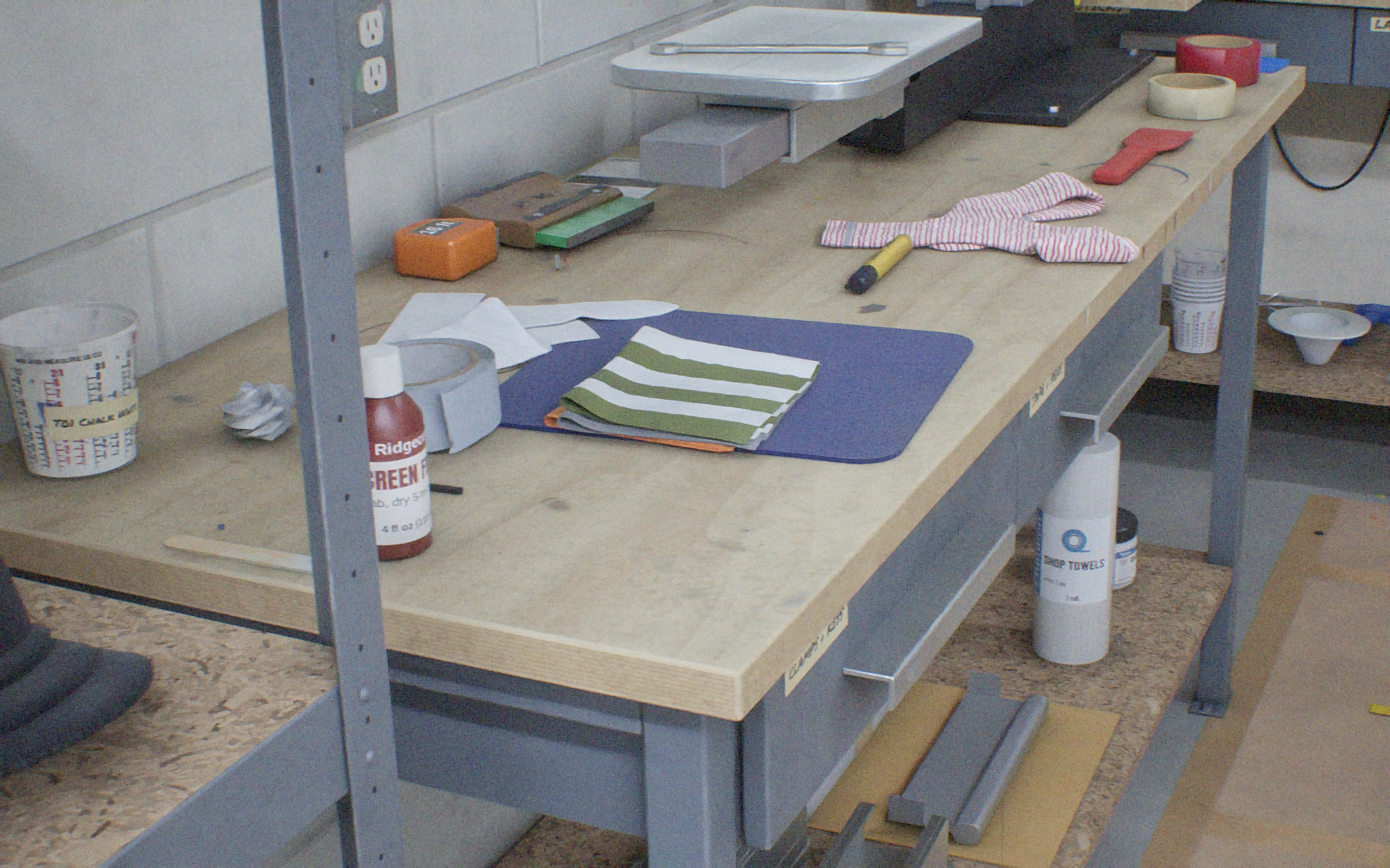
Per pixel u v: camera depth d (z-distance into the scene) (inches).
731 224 75.70
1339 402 157.99
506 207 74.76
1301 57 130.85
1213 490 108.87
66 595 41.03
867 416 55.98
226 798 34.43
